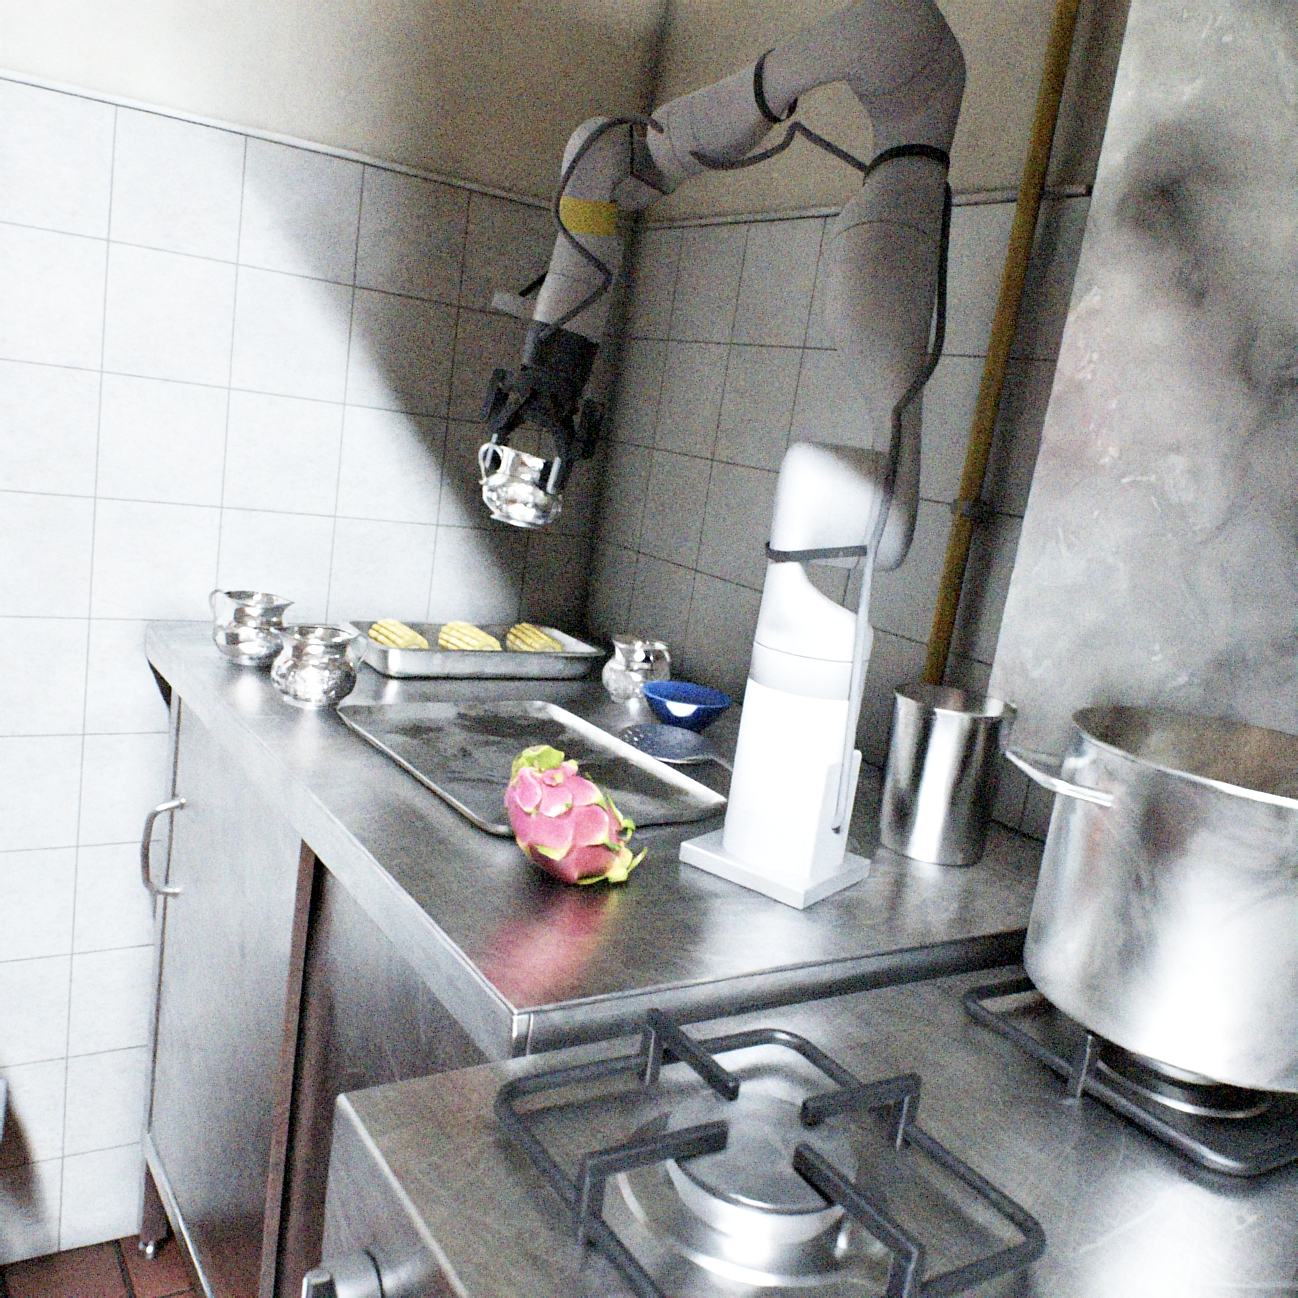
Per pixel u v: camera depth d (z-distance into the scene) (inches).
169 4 55.98
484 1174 23.86
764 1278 22.05
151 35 55.91
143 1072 67.83
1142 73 43.45
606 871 36.33
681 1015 31.26
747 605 62.12
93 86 55.19
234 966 52.99
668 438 68.16
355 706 49.57
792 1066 29.53
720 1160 23.70
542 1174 23.34
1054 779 29.07
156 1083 65.22
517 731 51.01
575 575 74.75
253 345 61.43
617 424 72.65
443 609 70.53
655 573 69.17
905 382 37.06
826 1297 21.90
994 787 42.67
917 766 42.25
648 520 69.80
